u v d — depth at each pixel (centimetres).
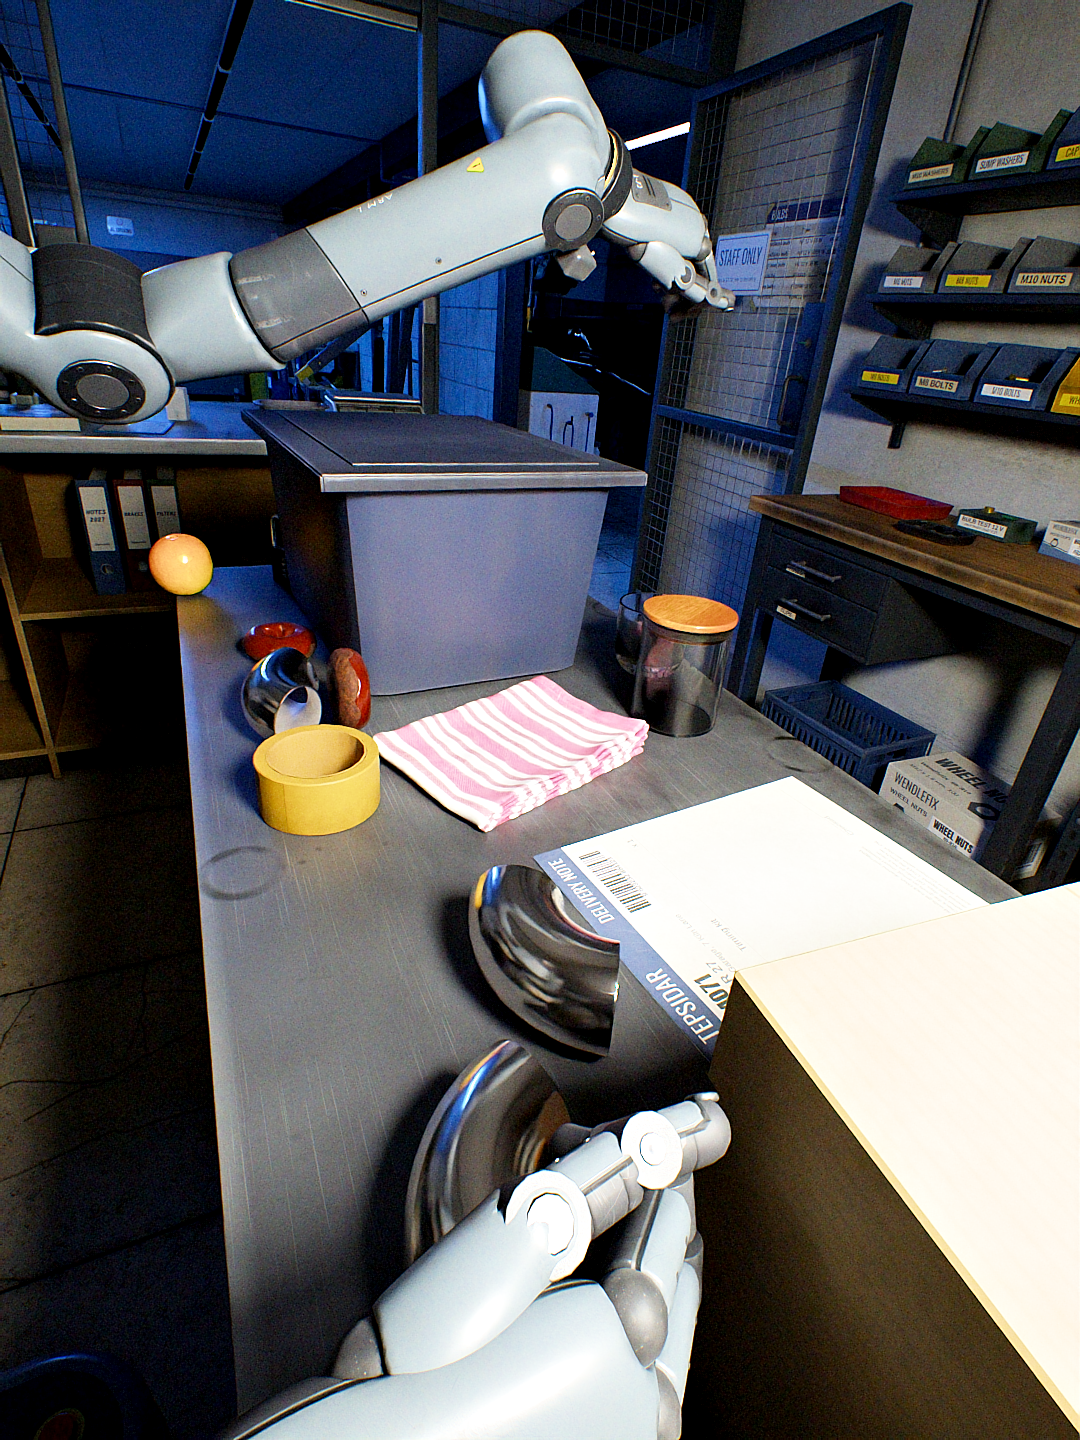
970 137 193.5
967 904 58.3
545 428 484.6
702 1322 28.7
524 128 48.5
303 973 47.3
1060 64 172.9
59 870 184.3
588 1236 18.2
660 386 298.9
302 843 58.7
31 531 226.4
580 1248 18.0
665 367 296.1
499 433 97.3
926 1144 18.8
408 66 417.1
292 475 87.3
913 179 179.9
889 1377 19.3
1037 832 178.0
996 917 26.7
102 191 958.7
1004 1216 17.3
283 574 111.7
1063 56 172.1
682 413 286.0
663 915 54.6
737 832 64.6
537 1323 16.4
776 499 209.8
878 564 180.7
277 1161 36.8
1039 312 180.8
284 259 50.2
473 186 48.4
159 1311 106.0
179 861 190.7
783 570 209.8
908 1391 18.1
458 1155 31.4
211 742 71.0
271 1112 39.0
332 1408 14.7
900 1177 18.0
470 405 498.7
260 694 68.5
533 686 82.4
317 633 96.9
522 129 48.5
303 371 516.1
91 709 236.2
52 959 159.8
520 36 49.7
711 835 63.9
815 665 267.0
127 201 976.1
